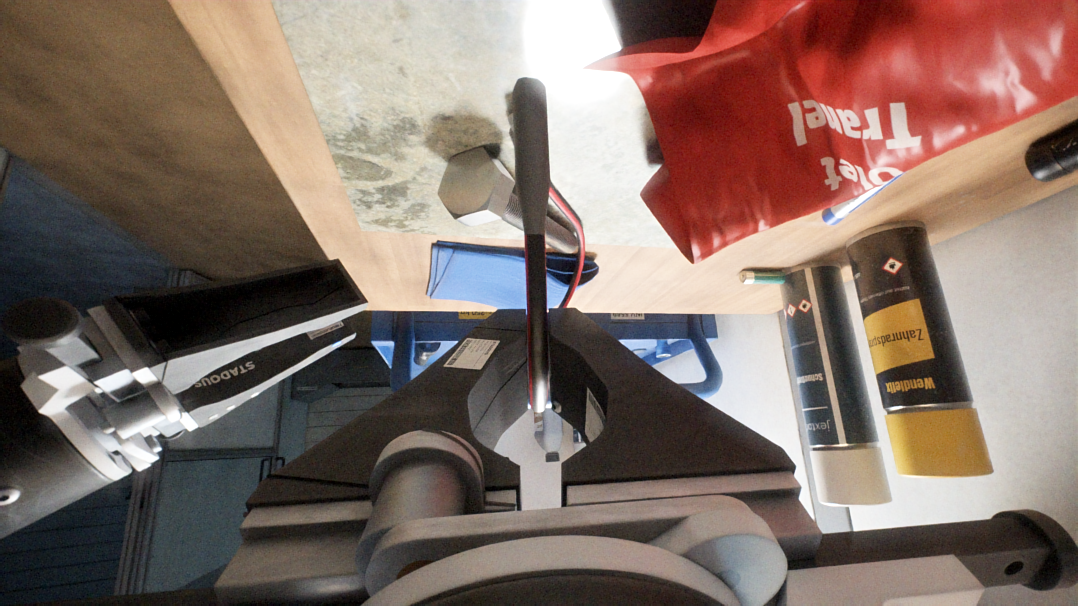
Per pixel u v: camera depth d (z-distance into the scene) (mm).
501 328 134
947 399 369
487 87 218
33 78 1218
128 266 2352
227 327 184
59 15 1058
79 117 1362
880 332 406
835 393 461
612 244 405
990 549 78
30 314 116
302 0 170
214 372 226
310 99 217
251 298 193
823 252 471
